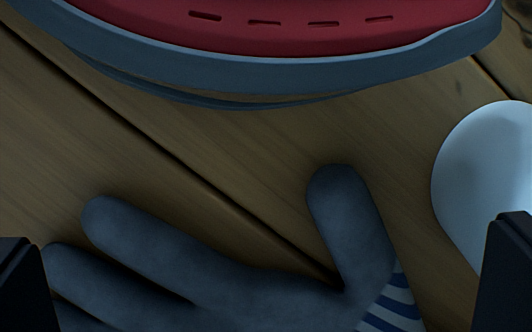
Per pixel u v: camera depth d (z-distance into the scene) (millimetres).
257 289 187
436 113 187
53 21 103
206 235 200
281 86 110
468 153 168
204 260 183
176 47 105
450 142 183
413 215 199
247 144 189
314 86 111
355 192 172
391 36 110
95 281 185
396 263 190
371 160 192
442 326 218
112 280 187
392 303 190
